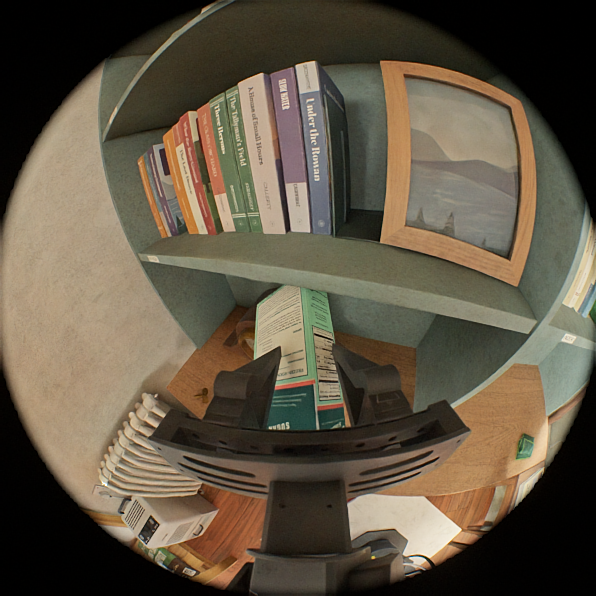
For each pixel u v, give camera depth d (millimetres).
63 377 146
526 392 168
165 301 374
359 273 130
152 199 259
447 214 117
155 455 297
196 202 228
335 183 153
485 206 89
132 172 207
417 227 140
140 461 236
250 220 217
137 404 347
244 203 204
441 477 152
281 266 149
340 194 179
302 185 168
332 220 183
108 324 317
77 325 219
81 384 203
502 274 95
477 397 259
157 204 267
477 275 112
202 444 68
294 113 115
